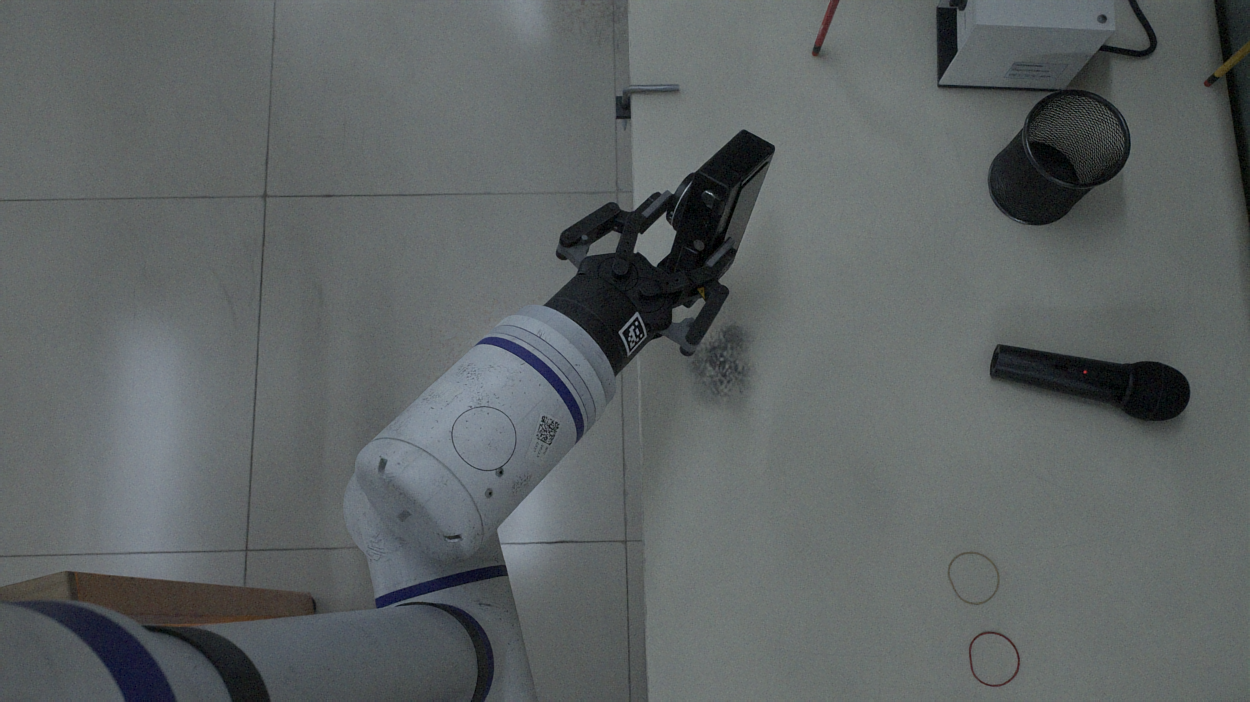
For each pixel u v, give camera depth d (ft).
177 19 6.225
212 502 5.606
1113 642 3.059
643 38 3.469
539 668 5.433
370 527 2.577
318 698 1.516
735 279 3.290
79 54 6.169
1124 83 3.447
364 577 5.527
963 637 3.058
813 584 3.086
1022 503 3.144
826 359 3.236
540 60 6.190
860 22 3.488
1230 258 3.319
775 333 3.253
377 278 5.888
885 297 3.281
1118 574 3.101
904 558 3.105
